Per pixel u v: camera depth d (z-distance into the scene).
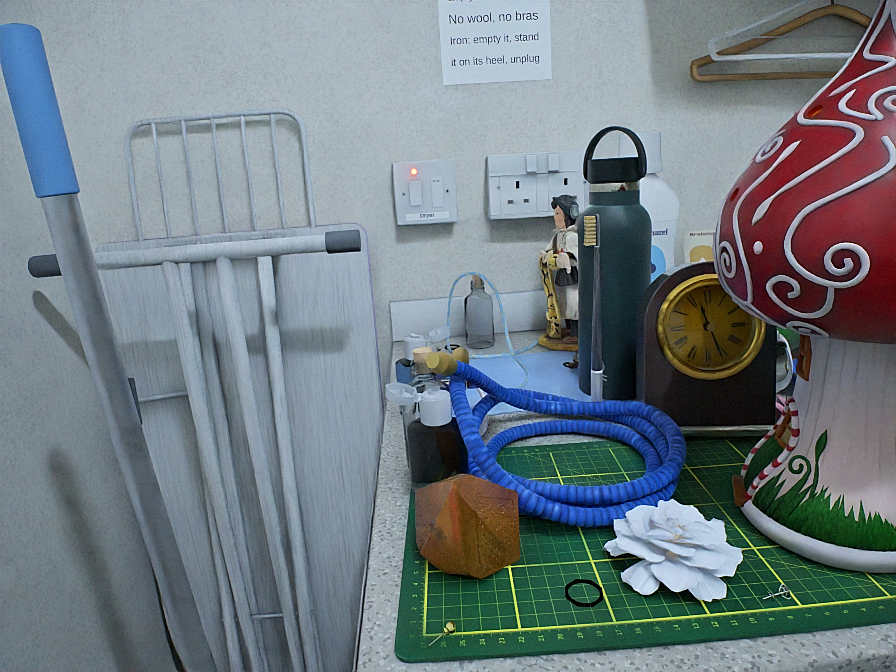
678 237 0.837
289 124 0.765
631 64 0.771
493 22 0.746
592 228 0.497
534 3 0.743
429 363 0.415
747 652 0.267
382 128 0.774
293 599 0.881
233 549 0.765
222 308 0.788
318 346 0.806
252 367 0.806
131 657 0.824
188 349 0.681
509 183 0.770
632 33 0.761
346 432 0.833
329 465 0.841
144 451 0.434
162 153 0.765
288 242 0.651
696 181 0.817
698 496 0.394
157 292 0.779
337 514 0.857
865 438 0.308
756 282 0.294
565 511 0.355
